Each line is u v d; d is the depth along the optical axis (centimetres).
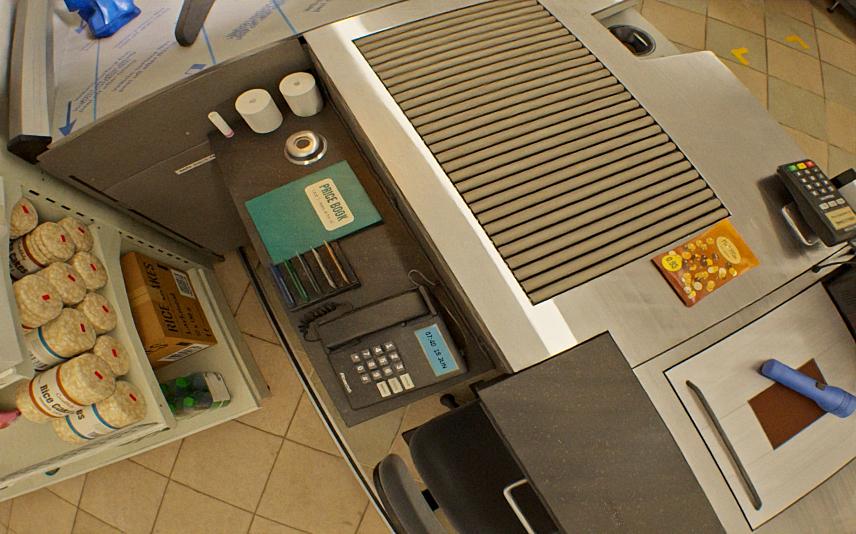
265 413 142.8
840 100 178.4
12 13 82.9
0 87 73.3
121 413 73.2
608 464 54.3
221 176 107.4
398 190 69.3
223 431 141.0
